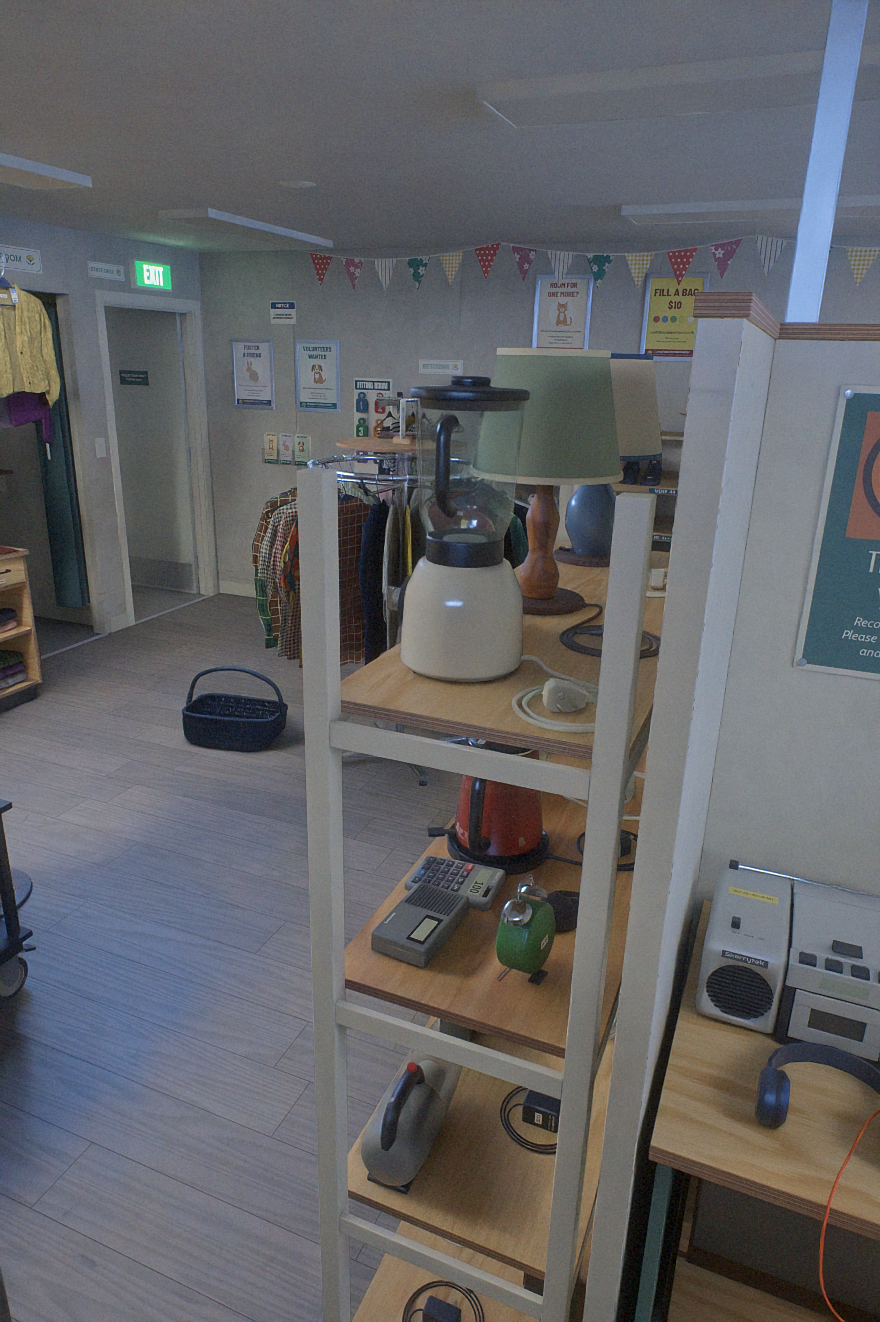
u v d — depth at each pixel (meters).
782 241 3.974
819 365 1.204
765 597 1.324
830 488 1.240
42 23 1.836
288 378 5.896
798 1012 1.156
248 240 5.198
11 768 3.774
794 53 1.891
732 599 1.196
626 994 0.973
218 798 3.563
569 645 1.269
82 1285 1.691
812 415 1.226
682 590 0.814
